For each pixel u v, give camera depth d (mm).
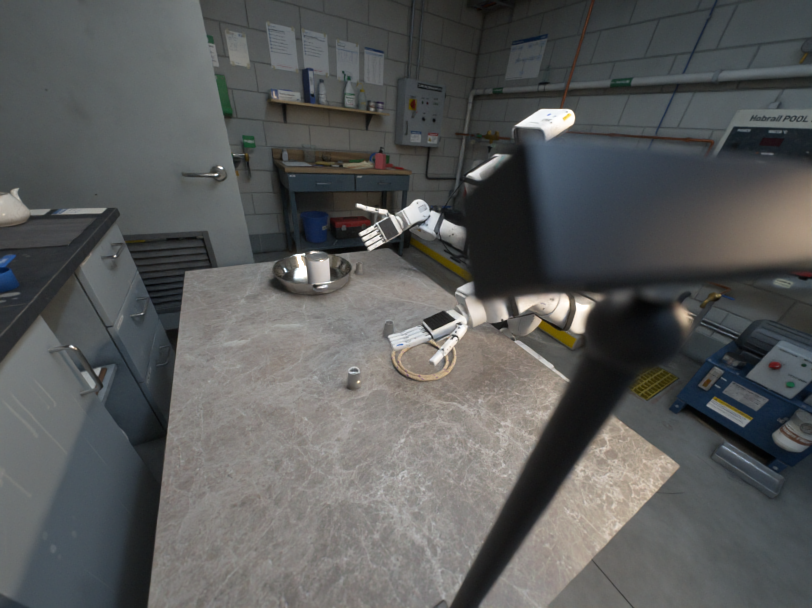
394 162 3336
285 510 446
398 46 2796
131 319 1043
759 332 1456
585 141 52
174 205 1305
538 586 395
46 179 1093
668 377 1943
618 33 2120
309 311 916
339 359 741
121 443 792
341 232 3074
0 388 476
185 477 474
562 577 406
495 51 3013
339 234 3075
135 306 1107
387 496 475
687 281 67
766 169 68
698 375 1545
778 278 1545
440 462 532
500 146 3191
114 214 1056
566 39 2420
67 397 626
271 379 666
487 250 61
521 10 2692
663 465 565
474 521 455
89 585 564
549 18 2500
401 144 3112
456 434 585
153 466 1069
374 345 801
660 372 1973
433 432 584
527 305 662
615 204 53
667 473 552
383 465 519
